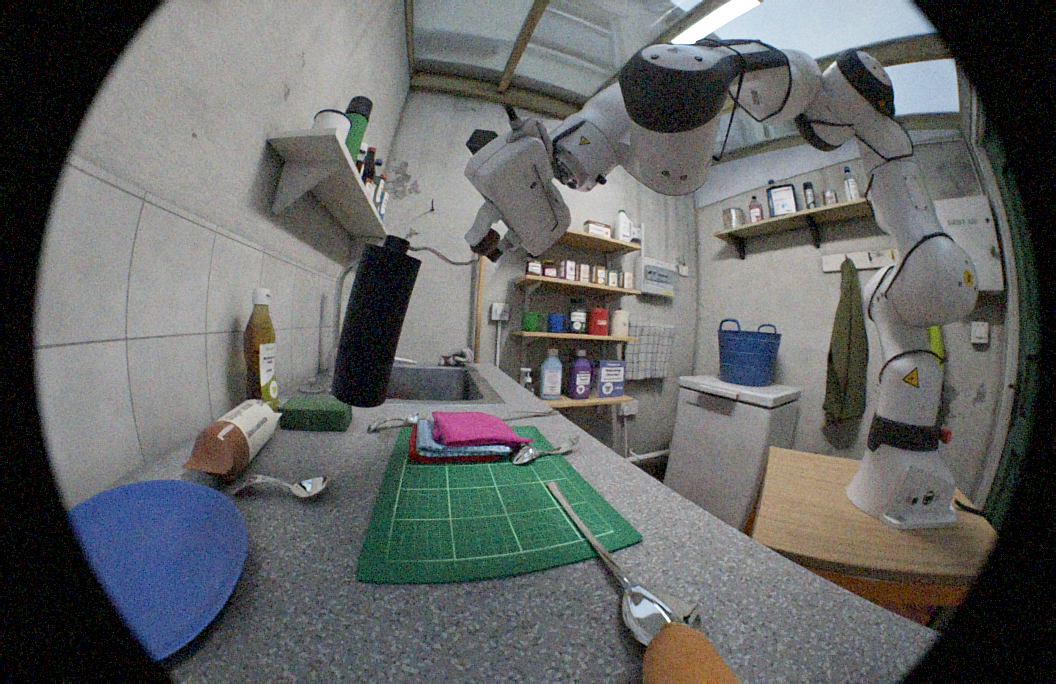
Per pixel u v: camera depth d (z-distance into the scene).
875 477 0.189
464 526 0.197
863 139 0.184
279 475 0.199
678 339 1.889
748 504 0.976
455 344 1.372
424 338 1.318
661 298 1.812
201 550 0.068
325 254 0.686
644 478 0.295
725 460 1.138
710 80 0.139
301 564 0.111
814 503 0.249
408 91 1.158
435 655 0.080
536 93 1.390
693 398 1.394
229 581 0.059
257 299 0.305
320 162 0.397
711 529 0.187
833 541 0.165
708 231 1.824
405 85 1.058
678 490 1.392
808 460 0.380
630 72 0.167
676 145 0.206
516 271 1.460
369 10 0.377
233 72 0.134
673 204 1.838
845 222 0.862
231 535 0.092
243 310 0.324
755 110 0.235
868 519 0.166
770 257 1.356
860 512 0.186
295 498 0.176
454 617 0.109
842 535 0.166
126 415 0.081
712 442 1.234
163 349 0.148
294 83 0.284
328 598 0.095
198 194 0.174
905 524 0.111
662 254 1.804
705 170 0.243
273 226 0.391
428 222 1.289
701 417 1.326
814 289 1.091
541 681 0.071
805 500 0.264
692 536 0.183
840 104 0.173
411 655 0.076
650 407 1.828
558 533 0.197
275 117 0.280
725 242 1.685
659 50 0.145
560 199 0.296
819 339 1.065
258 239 0.349
